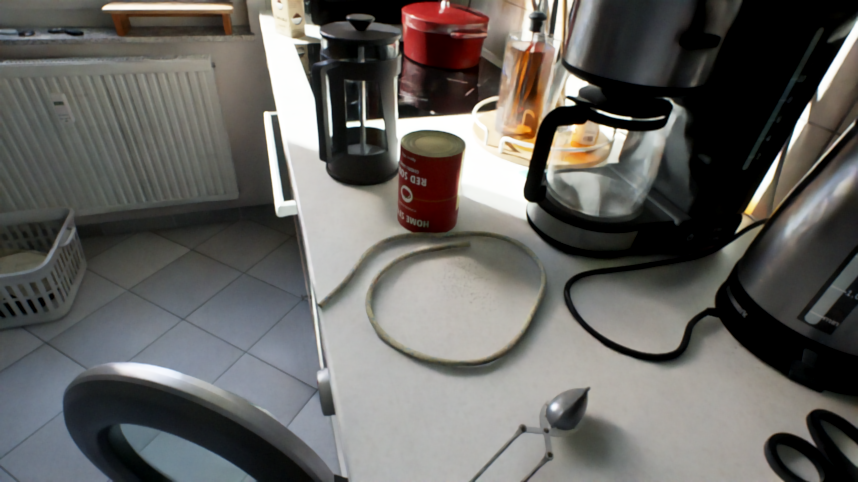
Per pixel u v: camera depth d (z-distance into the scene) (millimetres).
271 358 1510
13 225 1696
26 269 1586
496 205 645
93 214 1929
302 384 1436
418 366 413
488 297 491
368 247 552
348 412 372
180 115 1693
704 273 544
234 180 1913
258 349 1537
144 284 1762
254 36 1672
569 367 421
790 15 411
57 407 1330
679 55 406
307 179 677
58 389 1378
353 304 472
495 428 368
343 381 396
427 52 1144
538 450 355
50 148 1630
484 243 570
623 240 536
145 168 1773
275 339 1576
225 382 1427
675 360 434
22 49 1528
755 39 442
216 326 1610
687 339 448
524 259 548
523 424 357
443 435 361
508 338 446
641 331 462
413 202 553
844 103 530
